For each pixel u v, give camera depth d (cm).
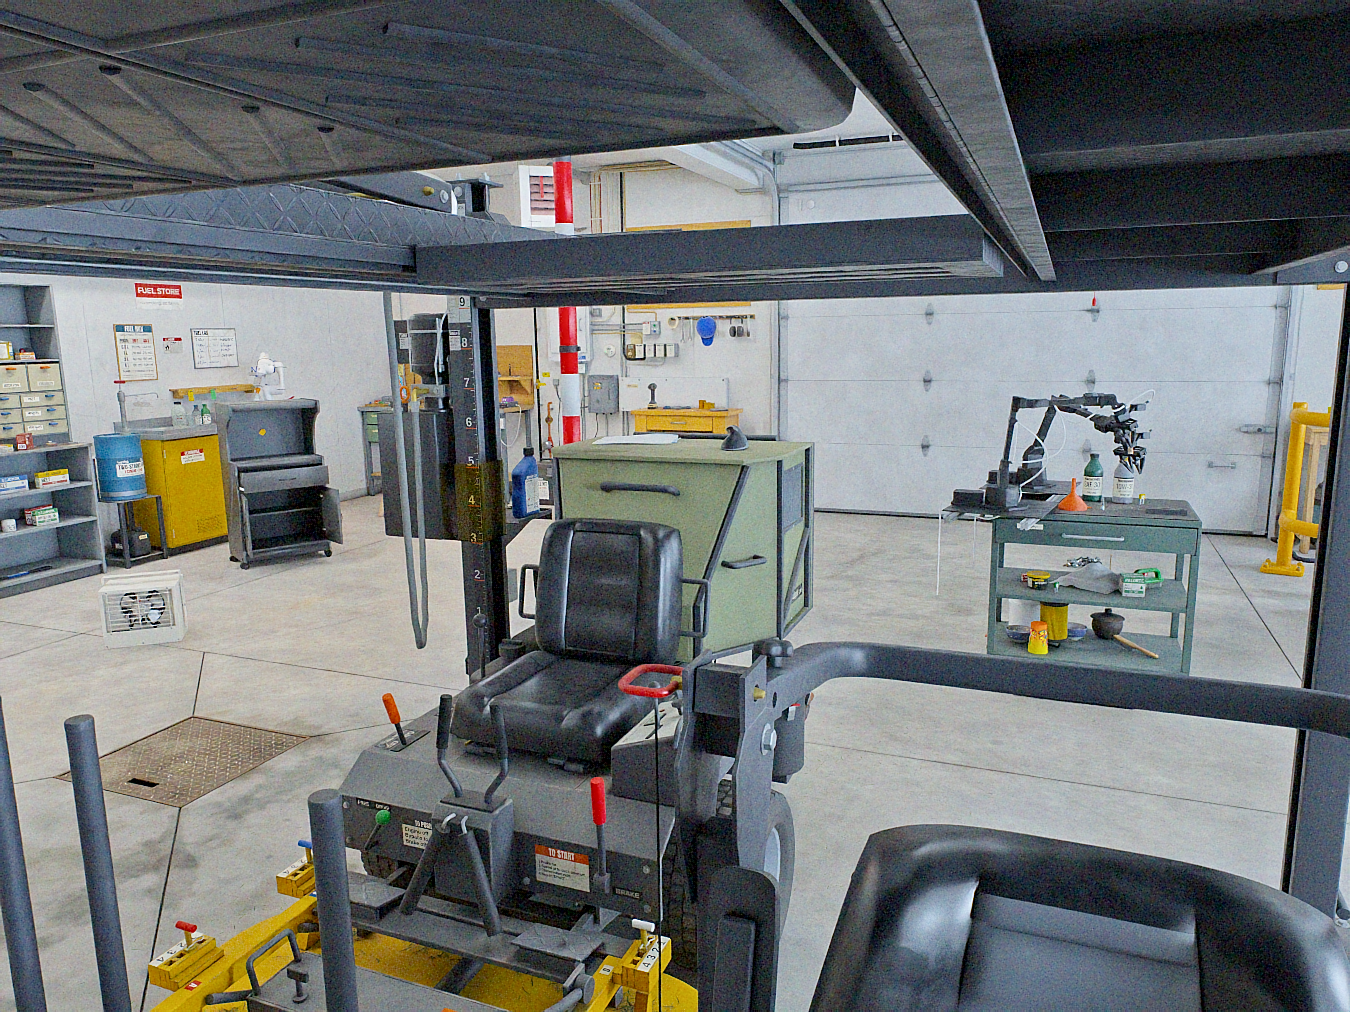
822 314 795.0
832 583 593.3
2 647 495.3
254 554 655.7
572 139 55.0
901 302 769.0
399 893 210.7
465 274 156.9
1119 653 406.1
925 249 129.0
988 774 335.8
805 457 307.8
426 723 249.7
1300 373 678.1
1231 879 65.4
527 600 566.7
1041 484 433.1
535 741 220.0
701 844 97.5
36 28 34.2
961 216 126.6
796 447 294.5
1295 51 70.9
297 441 700.3
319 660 466.9
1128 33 72.9
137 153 57.0
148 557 697.1
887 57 51.7
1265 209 130.8
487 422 314.6
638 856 196.5
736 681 94.0
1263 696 118.3
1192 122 74.1
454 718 230.0
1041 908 65.6
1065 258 203.5
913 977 66.0
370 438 939.0
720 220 820.0
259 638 503.0
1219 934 61.6
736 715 94.0
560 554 261.7
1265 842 288.7
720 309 833.7
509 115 49.5
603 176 853.9
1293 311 665.6
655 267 144.2
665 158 657.3
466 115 48.6
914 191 750.8
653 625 248.6
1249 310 678.6
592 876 201.7
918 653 134.3
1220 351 689.8
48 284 620.6
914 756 350.9
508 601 323.6
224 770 349.6
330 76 41.0
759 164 749.4
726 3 33.9
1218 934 61.6
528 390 913.2
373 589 597.5
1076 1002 64.0
